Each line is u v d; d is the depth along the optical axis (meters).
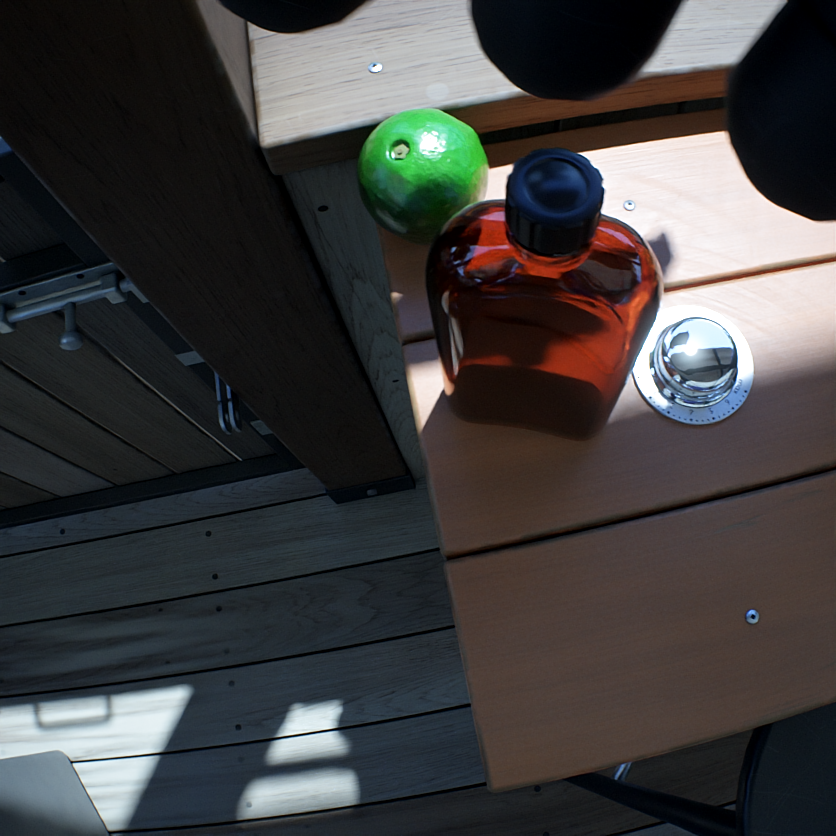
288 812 1.245
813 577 0.396
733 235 0.460
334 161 0.472
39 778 1.151
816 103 0.065
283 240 0.561
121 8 0.329
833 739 0.556
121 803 1.263
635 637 0.395
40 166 0.421
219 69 0.387
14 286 0.633
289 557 1.379
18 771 1.108
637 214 0.468
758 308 0.444
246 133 0.441
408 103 0.446
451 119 0.416
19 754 1.298
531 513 0.419
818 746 0.555
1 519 1.345
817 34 0.062
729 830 0.626
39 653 1.355
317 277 0.629
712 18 0.453
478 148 0.421
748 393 0.429
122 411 1.030
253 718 1.298
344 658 1.319
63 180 0.439
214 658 1.334
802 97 0.066
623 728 0.382
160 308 0.616
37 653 1.355
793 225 0.459
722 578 0.400
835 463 0.414
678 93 0.462
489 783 0.379
